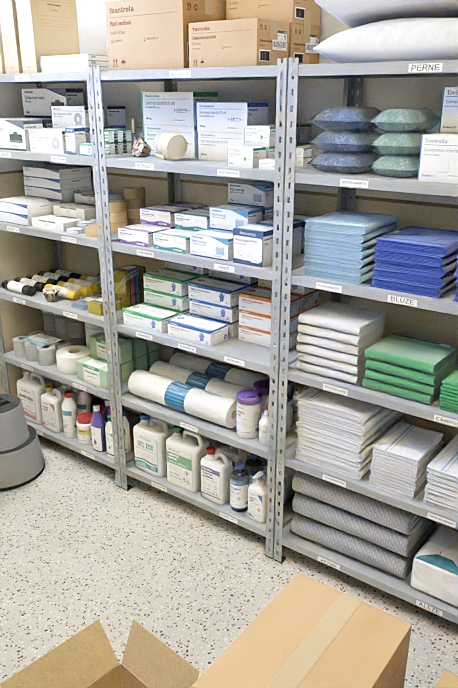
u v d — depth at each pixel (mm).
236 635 2465
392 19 2043
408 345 2356
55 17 2934
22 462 3385
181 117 2738
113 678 2065
